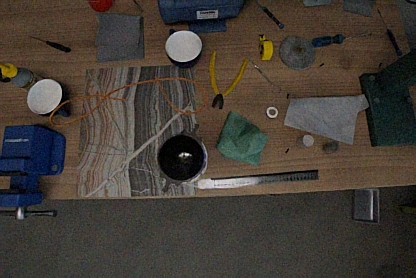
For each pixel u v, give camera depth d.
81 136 0.651
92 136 0.651
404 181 0.635
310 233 1.442
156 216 1.457
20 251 1.395
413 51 0.539
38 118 0.664
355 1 0.748
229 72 0.700
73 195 0.618
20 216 0.545
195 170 0.573
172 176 0.547
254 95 0.685
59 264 1.384
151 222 1.449
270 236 1.437
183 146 0.590
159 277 1.379
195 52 0.697
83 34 0.725
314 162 0.645
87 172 0.629
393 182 0.634
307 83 0.695
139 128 0.658
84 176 0.627
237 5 0.627
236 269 1.394
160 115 0.666
